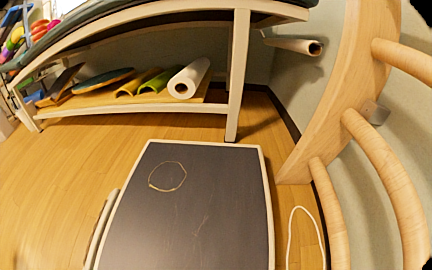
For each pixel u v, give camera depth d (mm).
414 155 71
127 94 519
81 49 573
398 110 104
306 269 189
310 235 261
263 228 203
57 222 248
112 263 140
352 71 125
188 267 154
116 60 816
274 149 510
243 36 254
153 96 480
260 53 742
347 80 139
